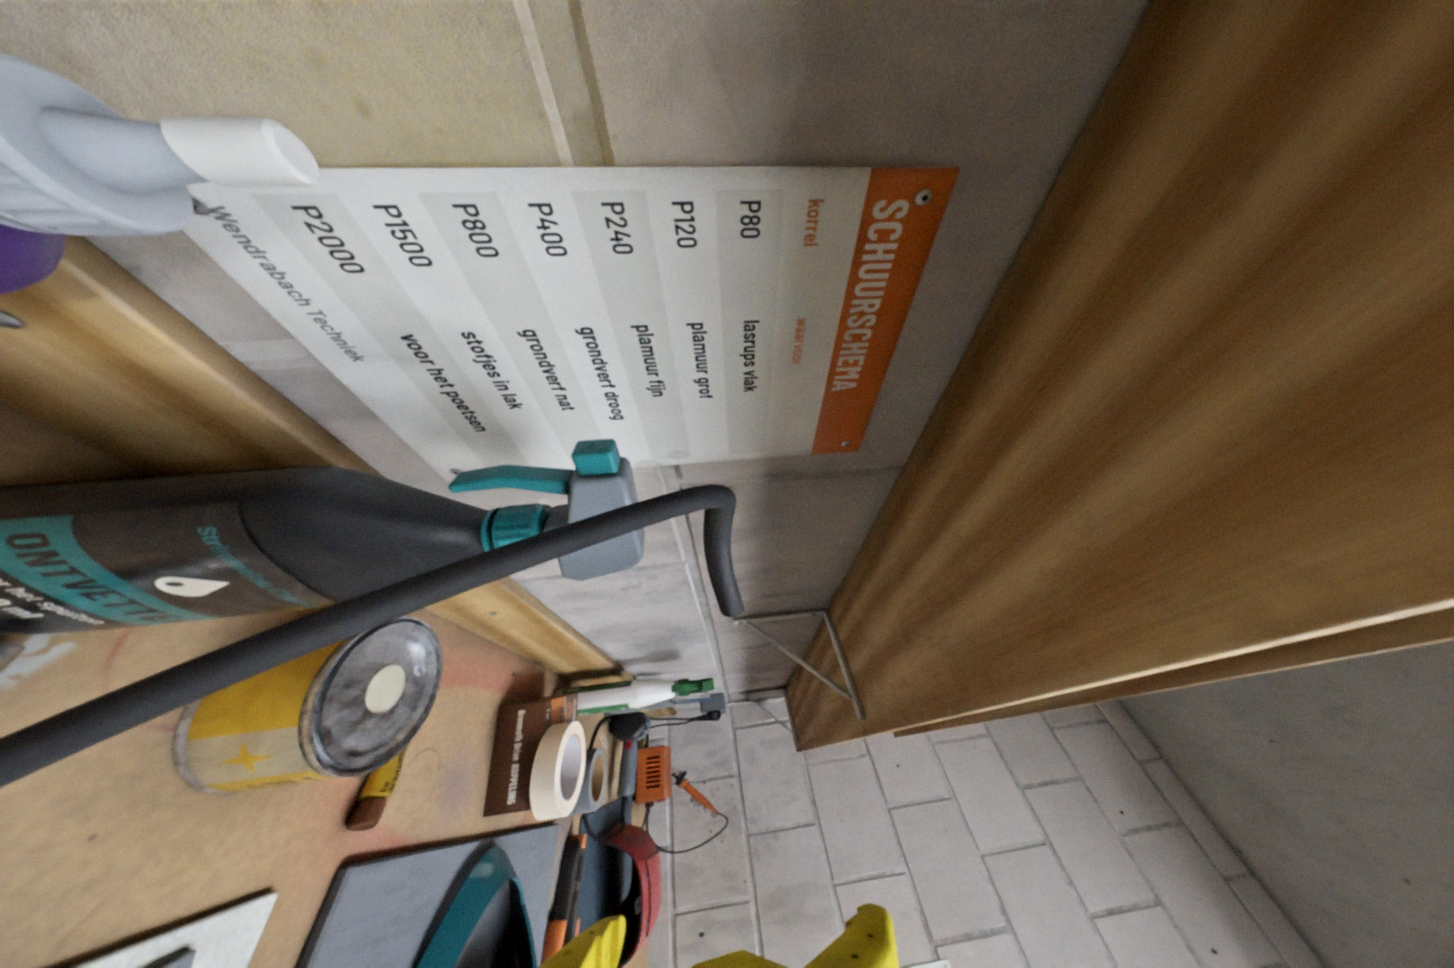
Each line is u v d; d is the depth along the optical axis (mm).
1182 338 137
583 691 694
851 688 560
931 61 141
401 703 297
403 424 238
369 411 232
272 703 232
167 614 177
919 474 317
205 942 220
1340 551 109
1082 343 172
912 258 194
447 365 210
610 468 174
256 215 150
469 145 144
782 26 130
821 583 560
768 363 234
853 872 1174
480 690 499
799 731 1147
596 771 743
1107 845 1222
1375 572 104
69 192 79
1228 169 120
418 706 313
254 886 250
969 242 194
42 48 116
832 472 348
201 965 217
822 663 742
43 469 192
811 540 444
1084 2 134
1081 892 1148
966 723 880
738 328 213
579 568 211
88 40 116
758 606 609
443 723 429
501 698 541
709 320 207
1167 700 1341
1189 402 138
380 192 149
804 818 1262
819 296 204
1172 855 1207
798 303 206
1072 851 1211
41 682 183
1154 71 135
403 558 179
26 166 74
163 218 93
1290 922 1105
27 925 171
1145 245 144
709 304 200
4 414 183
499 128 141
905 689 398
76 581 157
